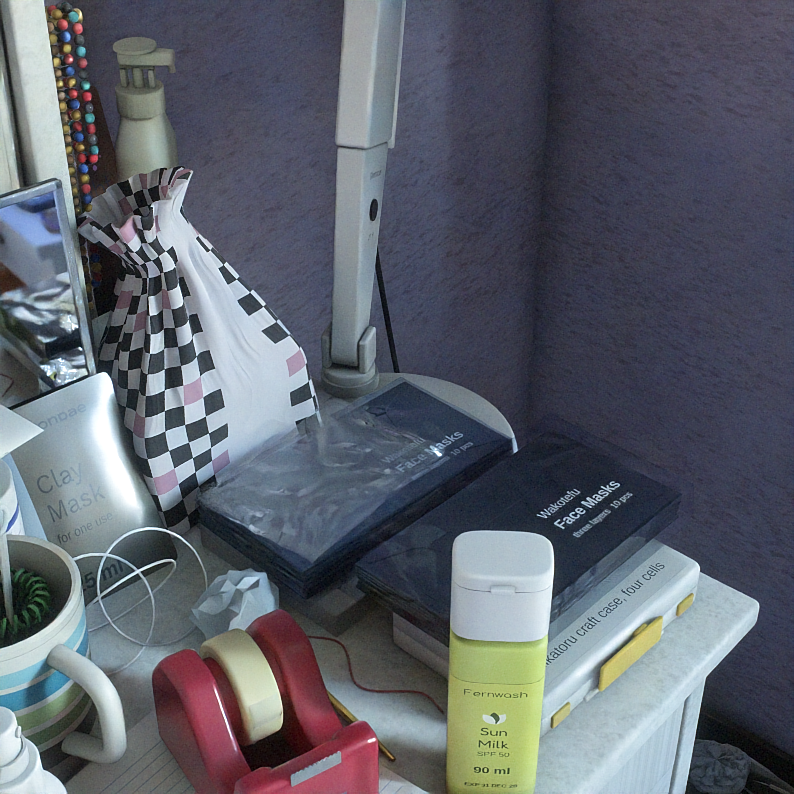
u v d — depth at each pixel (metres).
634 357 1.470
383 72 0.819
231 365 0.763
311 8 1.085
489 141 1.344
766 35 1.206
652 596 0.713
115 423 0.754
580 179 1.414
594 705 0.685
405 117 1.229
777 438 1.389
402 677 0.701
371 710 0.682
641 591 0.715
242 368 0.770
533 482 0.762
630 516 0.739
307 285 1.212
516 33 1.311
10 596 0.635
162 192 0.763
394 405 0.838
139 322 0.757
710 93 1.269
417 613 0.687
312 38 1.098
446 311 1.400
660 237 1.378
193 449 0.768
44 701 0.610
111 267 0.971
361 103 0.807
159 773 0.638
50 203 0.692
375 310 1.305
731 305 1.356
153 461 0.754
